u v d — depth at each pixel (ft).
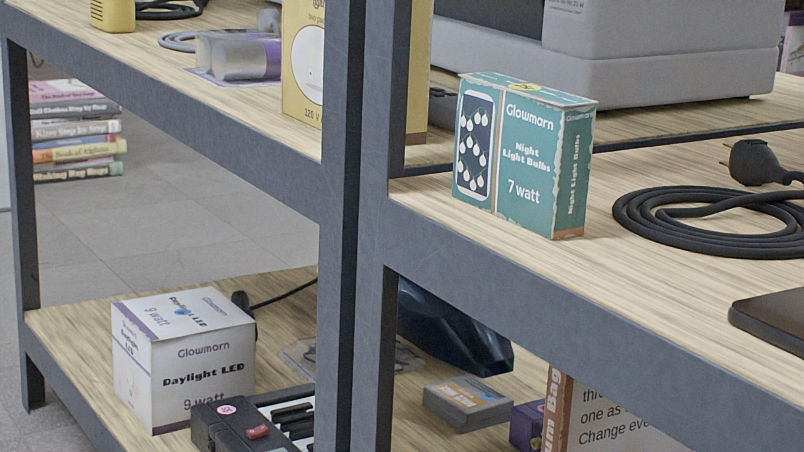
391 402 2.595
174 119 3.240
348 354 2.584
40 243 7.413
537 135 2.061
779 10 3.291
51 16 4.325
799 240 2.077
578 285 1.861
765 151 2.437
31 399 5.328
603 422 3.323
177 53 3.711
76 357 4.748
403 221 2.260
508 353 4.977
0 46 4.813
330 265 2.546
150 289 6.743
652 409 1.723
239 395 4.138
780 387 1.532
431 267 2.194
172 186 8.762
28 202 5.058
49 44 4.199
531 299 1.940
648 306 1.787
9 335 6.043
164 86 3.273
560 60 3.065
